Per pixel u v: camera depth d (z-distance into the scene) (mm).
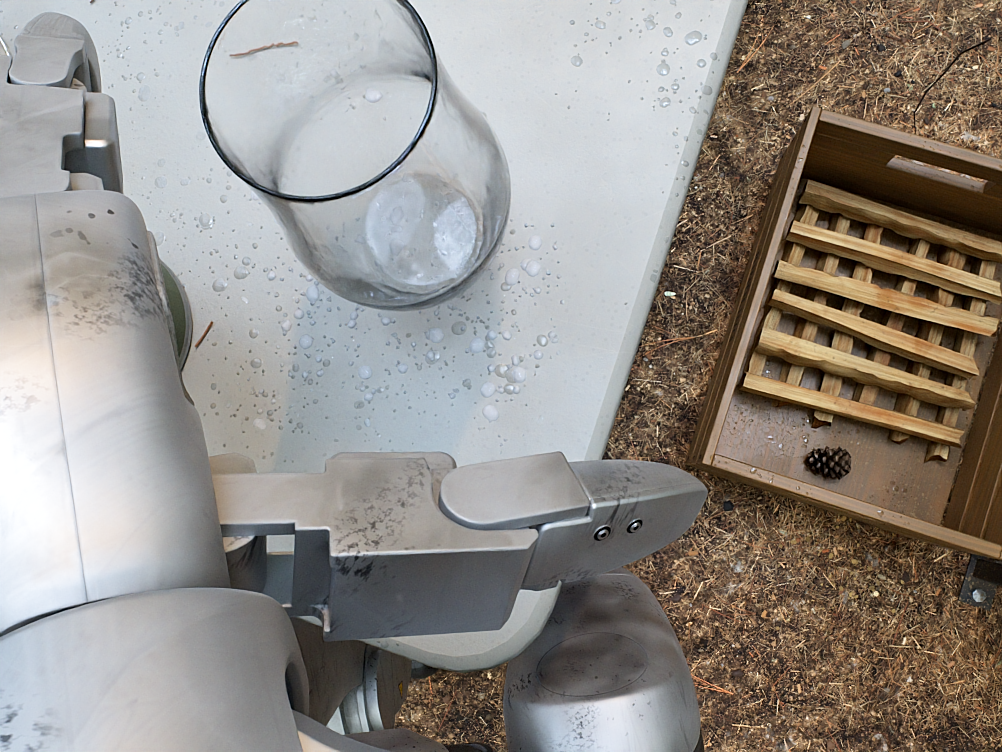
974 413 1036
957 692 1011
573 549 160
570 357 344
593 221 348
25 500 111
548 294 347
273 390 355
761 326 1011
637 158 349
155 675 97
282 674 106
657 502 163
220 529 130
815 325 1004
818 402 967
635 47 353
